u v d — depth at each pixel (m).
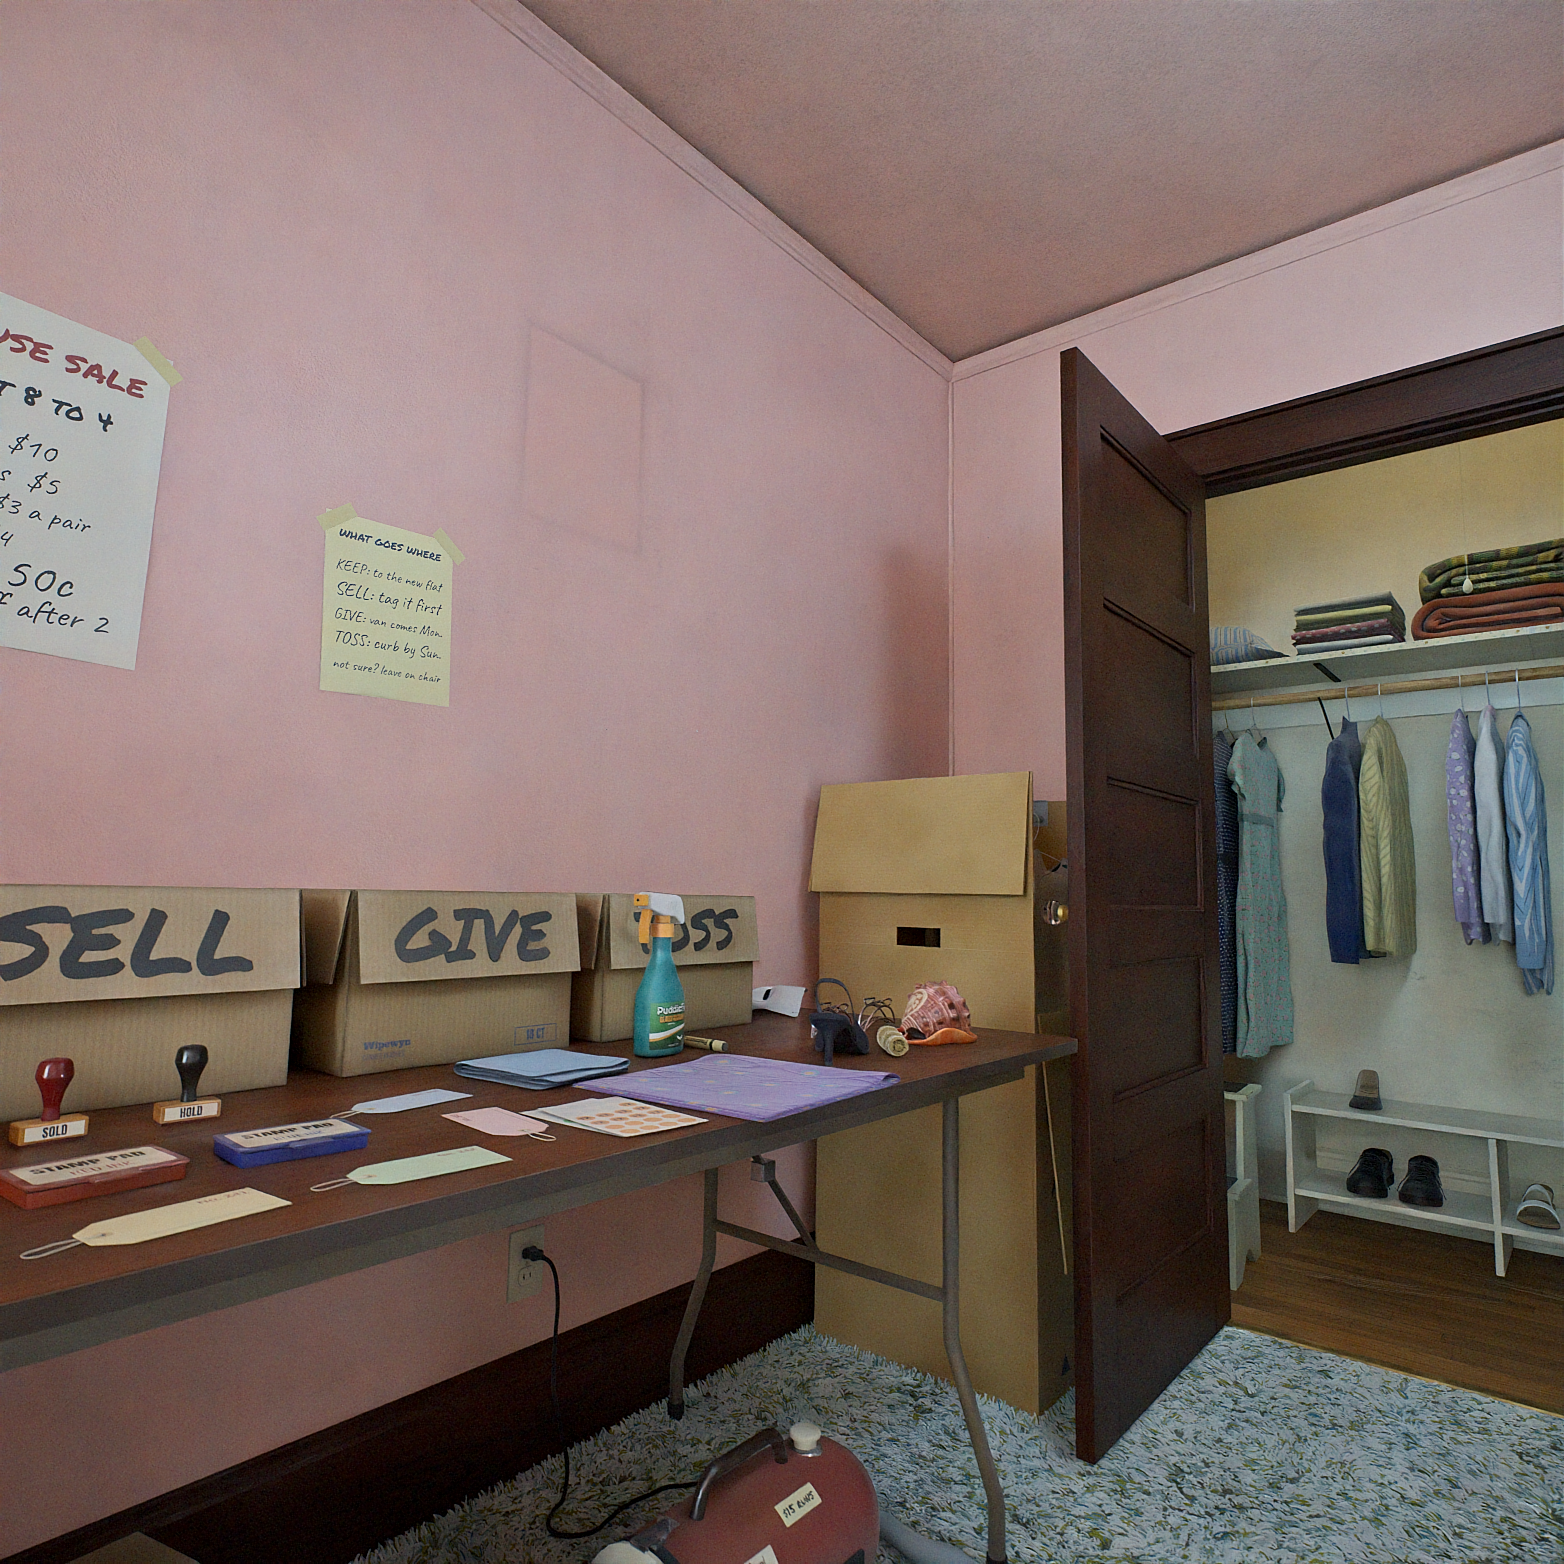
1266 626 3.462
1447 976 3.030
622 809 1.935
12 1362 0.594
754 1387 1.968
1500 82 1.983
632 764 1.961
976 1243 1.971
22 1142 0.840
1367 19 1.848
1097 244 2.496
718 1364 2.021
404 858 1.578
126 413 1.309
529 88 1.863
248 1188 0.738
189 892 1.059
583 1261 1.799
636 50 1.946
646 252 2.076
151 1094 1.024
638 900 1.368
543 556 1.824
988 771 2.845
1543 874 2.557
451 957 1.277
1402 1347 2.188
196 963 1.048
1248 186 2.284
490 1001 1.339
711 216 2.242
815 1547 1.218
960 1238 1.994
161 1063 1.032
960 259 2.565
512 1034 1.363
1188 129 2.119
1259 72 1.970
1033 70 1.975
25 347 1.228
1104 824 1.884
